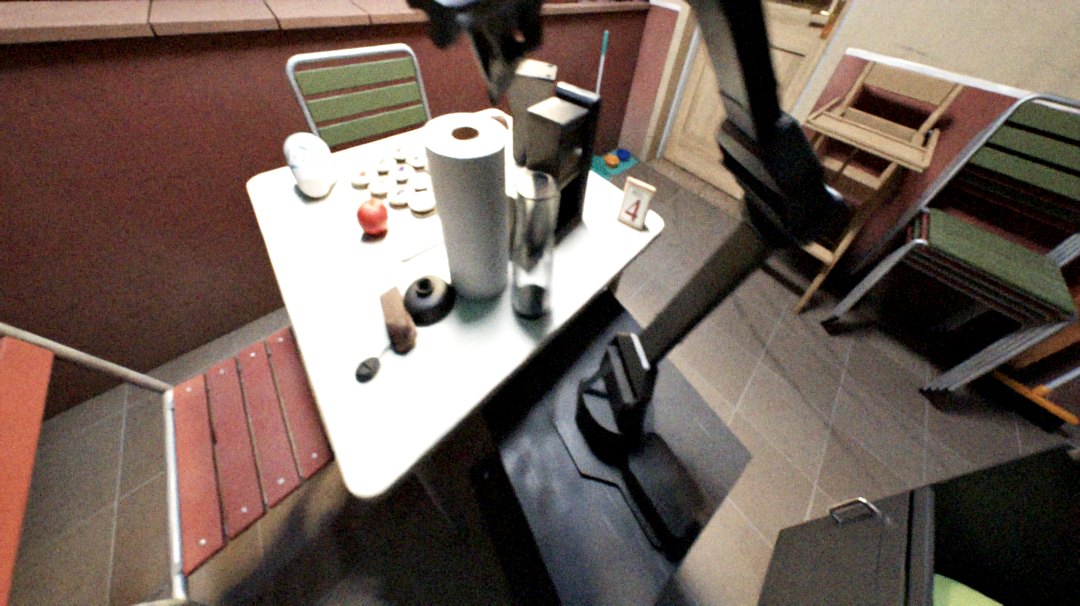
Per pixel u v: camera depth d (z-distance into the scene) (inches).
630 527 17.99
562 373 23.94
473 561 34.90
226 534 21.34
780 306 66.00
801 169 8.32
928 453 48.11
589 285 22.70
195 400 26.16
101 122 31.87
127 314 40.35
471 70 57.48
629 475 18.39
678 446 21.22
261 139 41.32
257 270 48.52
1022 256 45.34
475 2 6.26
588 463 19.65
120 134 33.07
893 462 46.68
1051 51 44.14
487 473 39.85
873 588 22.05
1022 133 45.35
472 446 42.57
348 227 24.29
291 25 37.64
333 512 36.53
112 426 40.05
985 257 44.21
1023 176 46.14
